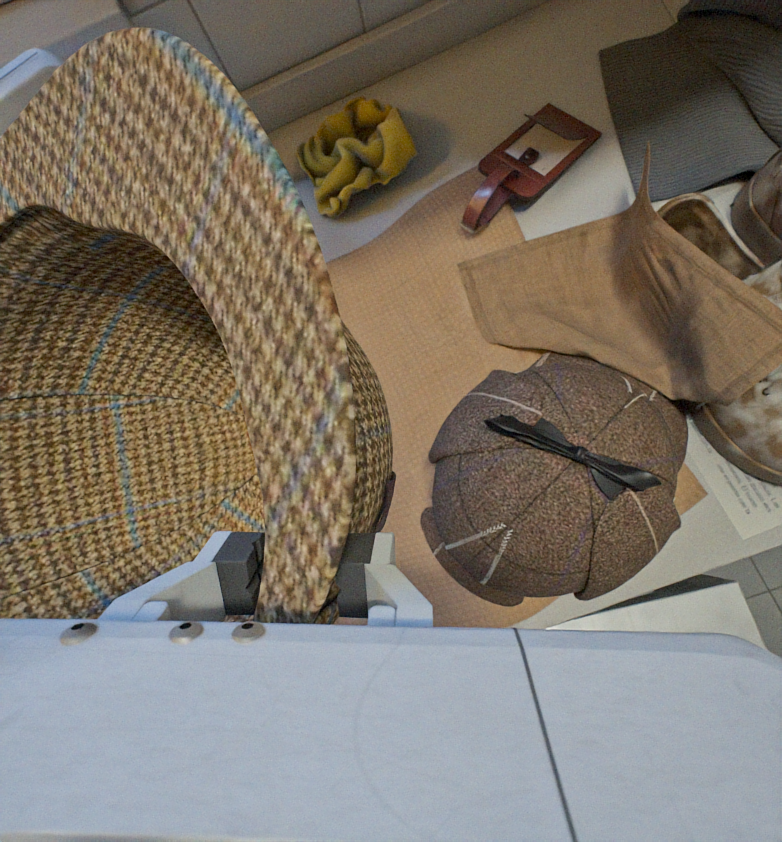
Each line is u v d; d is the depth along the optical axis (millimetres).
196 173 126
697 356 393
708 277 369
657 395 434
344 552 134
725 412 407
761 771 68
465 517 357
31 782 71
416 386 496
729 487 433
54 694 84
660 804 64
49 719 80
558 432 316
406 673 84
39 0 441
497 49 559
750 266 401
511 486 327
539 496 320
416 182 542
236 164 118
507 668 84
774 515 424
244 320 123
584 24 547
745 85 476
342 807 65
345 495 109
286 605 123
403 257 526
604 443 313
